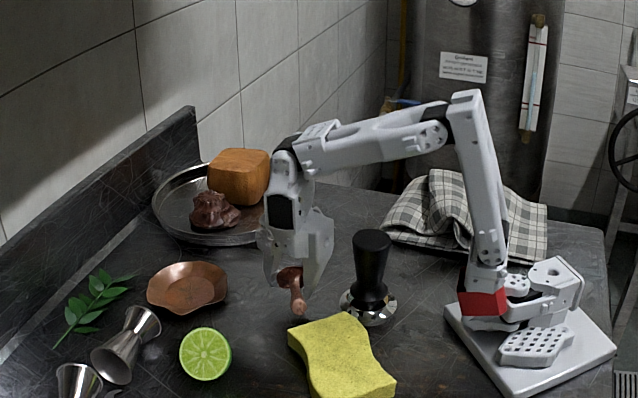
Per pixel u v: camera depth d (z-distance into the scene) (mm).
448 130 457
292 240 546
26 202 598
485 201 458
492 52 1502
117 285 662
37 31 561
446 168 1730
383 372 512
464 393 520
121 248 728
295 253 553
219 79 998
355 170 2023
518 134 1626
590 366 526
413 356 566
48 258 613
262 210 808
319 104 1540
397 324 608
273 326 607
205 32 921
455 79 1586
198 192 852
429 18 1577
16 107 556
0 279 536
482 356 542
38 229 591
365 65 1928
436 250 724
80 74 652
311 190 554
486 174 451
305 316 621
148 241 743
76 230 659
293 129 1387
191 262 690
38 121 596
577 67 1958
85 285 660
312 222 554
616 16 1804
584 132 2067
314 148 491
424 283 668
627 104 1453
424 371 548
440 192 740
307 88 1432
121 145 763
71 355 555
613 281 1975
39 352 554
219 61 986
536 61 1489
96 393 488
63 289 642
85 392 471
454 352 569
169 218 790
